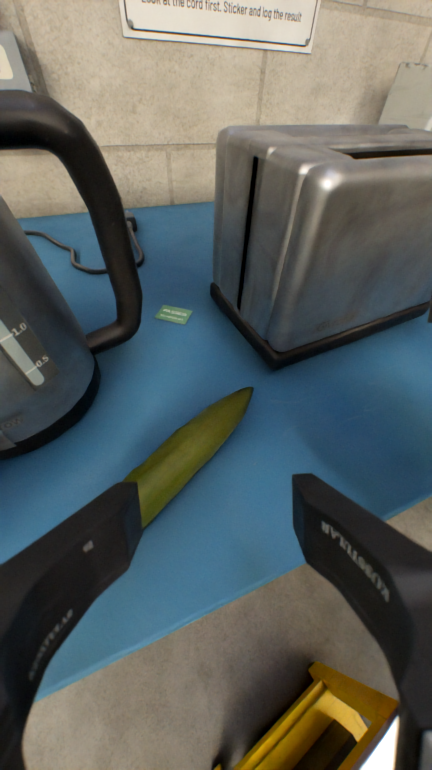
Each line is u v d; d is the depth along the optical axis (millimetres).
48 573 74
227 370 301
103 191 183
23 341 175
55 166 508
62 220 536
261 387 287
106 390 275
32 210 542
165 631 163
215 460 233
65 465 224
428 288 319
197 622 833
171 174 586
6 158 476
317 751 568
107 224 199
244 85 524
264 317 269
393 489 224
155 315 357
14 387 184
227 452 239
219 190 269
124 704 718
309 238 189
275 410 270
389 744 402
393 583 65
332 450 245
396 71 599
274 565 187
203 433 211
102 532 93
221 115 545
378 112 649
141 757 663
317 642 816
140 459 231
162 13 422
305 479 113
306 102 581
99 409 260
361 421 266
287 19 478
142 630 162
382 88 614
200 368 301
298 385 292
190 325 347
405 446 251
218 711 719
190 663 775
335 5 488
